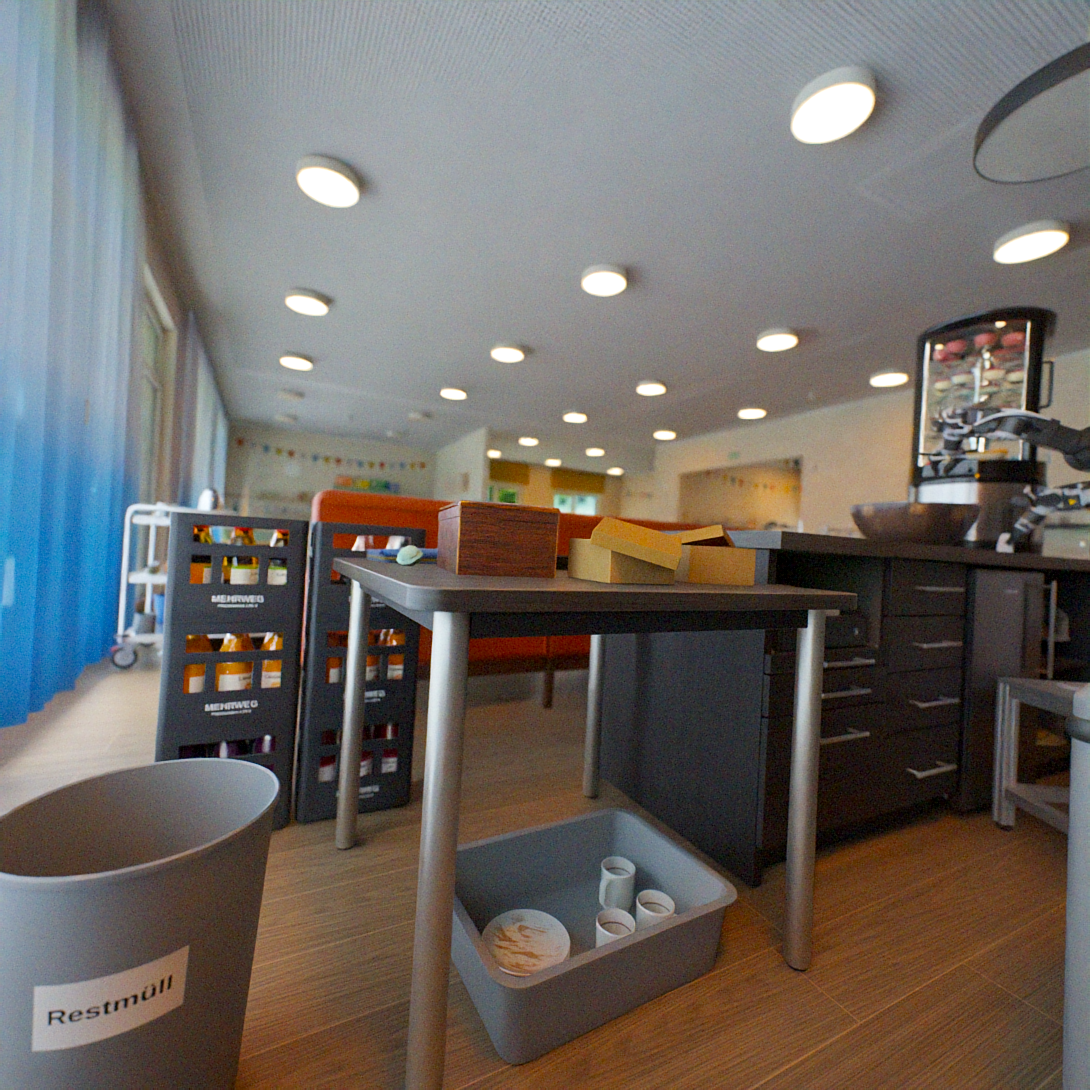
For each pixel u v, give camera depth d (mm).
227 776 890
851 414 8163
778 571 1844
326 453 13067
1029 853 1565
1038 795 1684
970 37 2537
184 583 1331
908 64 2678
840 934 1170
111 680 2763
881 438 7748
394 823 1512
